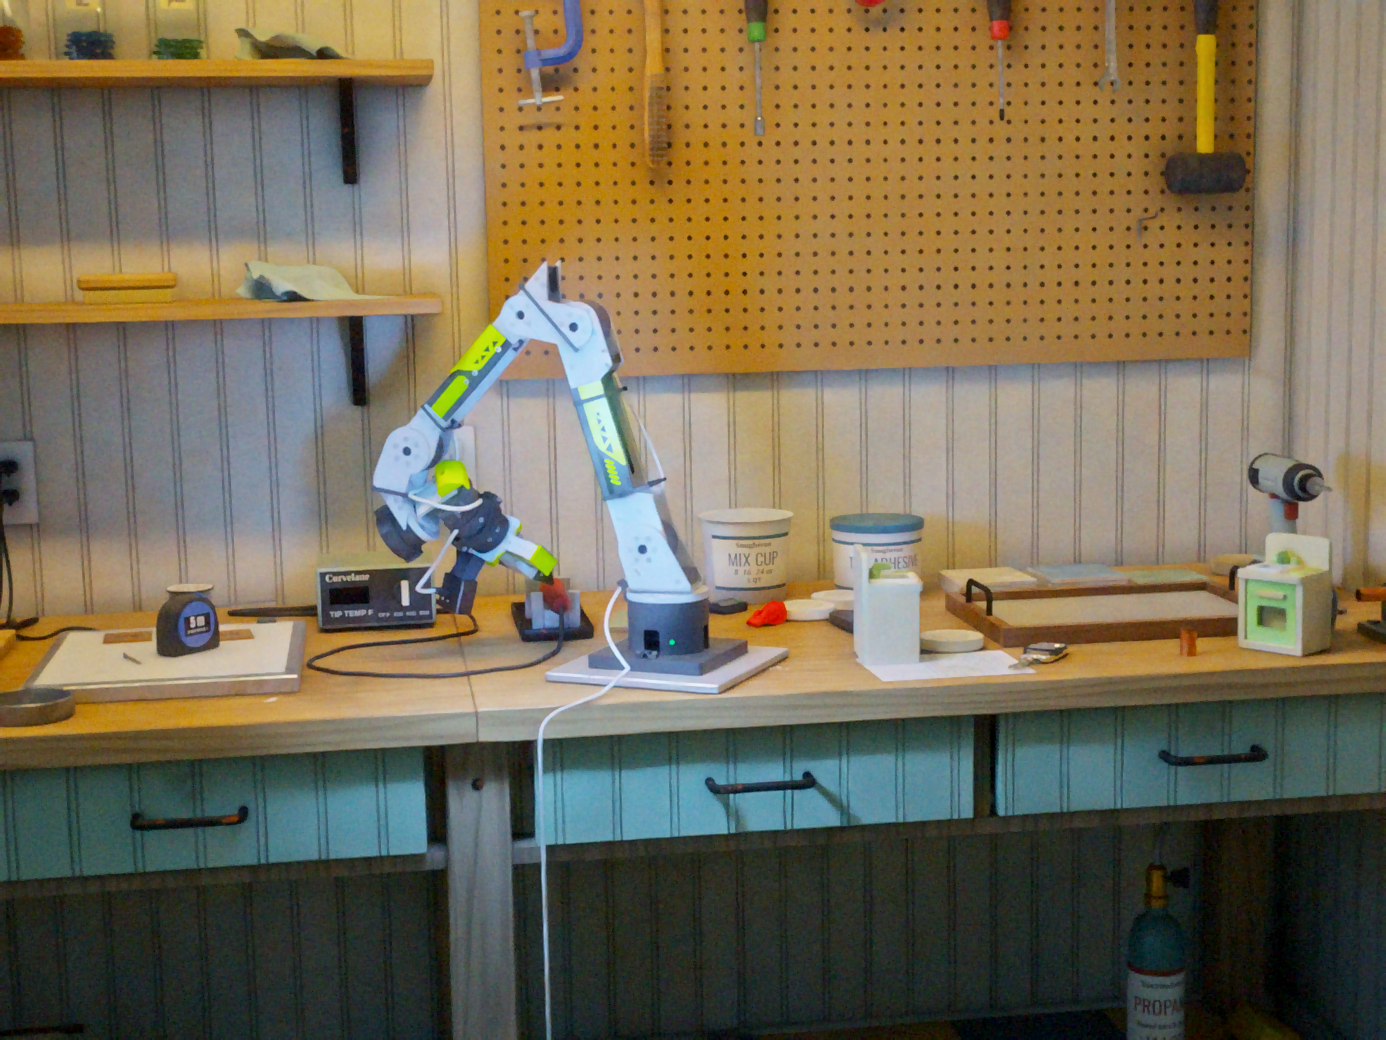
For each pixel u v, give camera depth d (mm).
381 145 2862
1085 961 3190
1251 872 3087
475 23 2859
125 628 2753
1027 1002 3185
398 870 2309
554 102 2869
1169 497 3109
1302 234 3067
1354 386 2926
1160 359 3077
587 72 2870
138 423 2862
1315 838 3109
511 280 2893
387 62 2654
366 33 2838
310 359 2886
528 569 2486
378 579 2687
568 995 3070
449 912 2331
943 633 2525
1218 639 2543
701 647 2401
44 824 2225
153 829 2206
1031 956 3175
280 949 2994
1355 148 2895
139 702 2318
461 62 2863
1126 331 3041
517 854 2327
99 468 2863
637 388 2962
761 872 3090
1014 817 2413
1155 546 3116
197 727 2208
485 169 2867
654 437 2976
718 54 2895
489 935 2320
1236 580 2946
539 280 2369
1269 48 3038
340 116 2734
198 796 2246
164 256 2837
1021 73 2964
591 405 2373
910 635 2429
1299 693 2398
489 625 2723
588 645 2581
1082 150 2994
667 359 2942
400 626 2728
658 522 2381
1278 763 2437
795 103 2920
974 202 2979
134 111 2806
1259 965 3109
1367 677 2409
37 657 2576
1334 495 3000
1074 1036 3025
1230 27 3002
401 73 2659
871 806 2366
